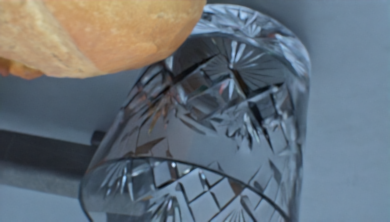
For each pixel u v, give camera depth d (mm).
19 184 504
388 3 386
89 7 315
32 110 505
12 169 495
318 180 491
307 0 396
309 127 460
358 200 497
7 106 508
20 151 498
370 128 449
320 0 394
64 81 479
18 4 310
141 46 339
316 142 467
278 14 406
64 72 349
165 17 338
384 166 469
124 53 339
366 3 389
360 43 407
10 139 503
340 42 410
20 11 312
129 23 327
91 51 330
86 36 323
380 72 418
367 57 413
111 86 473
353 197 496
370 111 440
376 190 486
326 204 506
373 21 396
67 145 499
